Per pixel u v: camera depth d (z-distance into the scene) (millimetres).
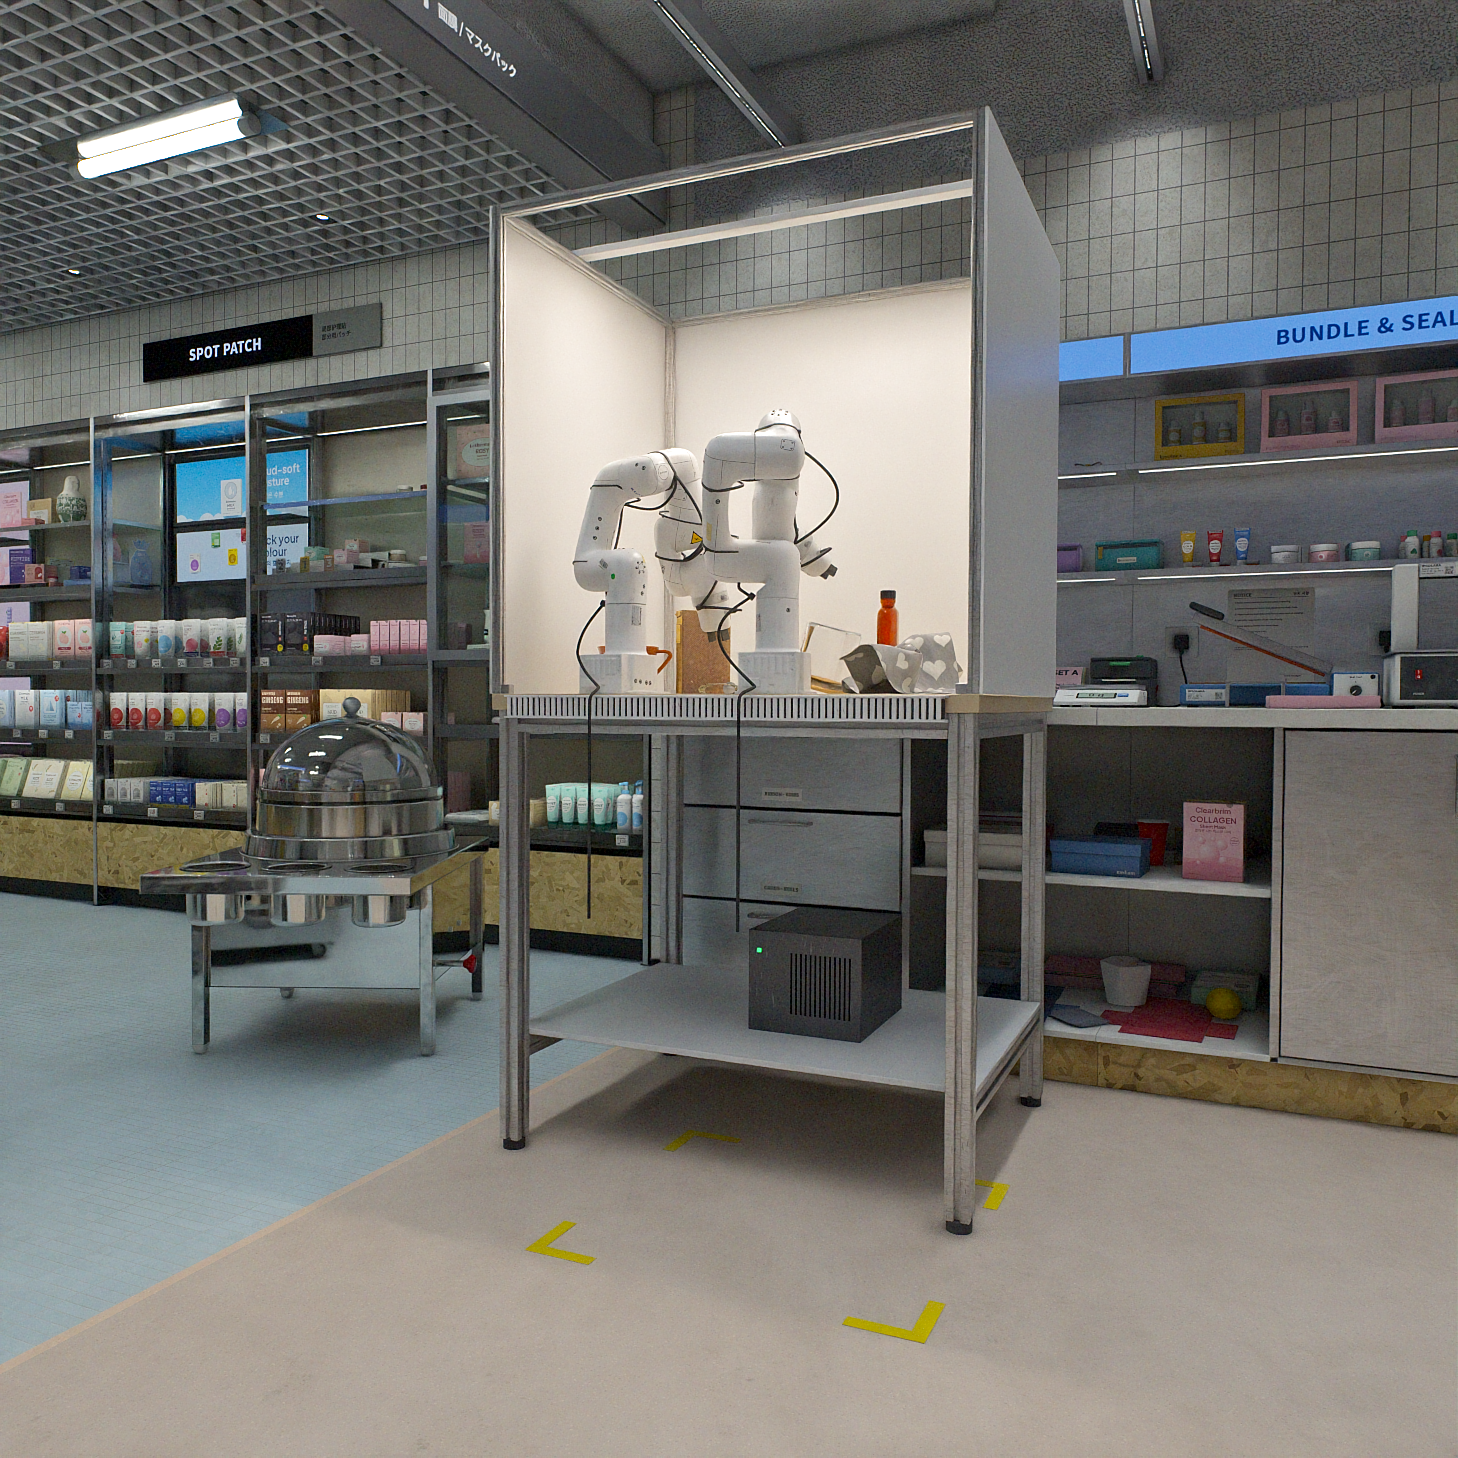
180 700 4966
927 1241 1955
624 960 4089
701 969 2907
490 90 3054
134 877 5030
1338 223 3097
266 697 4736
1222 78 3206
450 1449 1404
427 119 3419
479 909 3515
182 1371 1565
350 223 4102
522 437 2414
